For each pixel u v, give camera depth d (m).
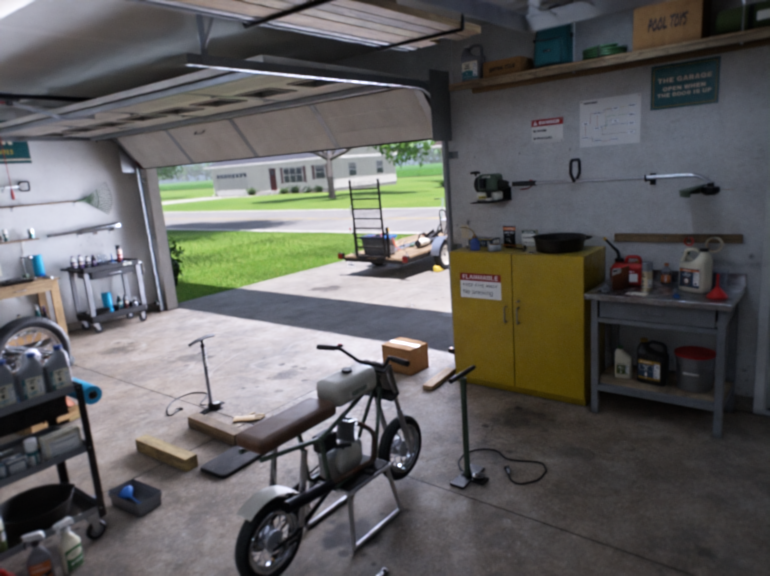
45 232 7.330
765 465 3.326
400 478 3.341
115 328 7.621
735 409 4.029
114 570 2.846
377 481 3.442
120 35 4.059
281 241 15.883
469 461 3.382
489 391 4.635
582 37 4.134
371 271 10.332
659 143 3.970
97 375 5.782
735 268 3.849
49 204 7.343
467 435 3.344
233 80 3.652
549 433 3.871
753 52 3.556
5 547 2.765
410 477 3.463
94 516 3.060
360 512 3.149
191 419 4.349
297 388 5.013
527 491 3.228
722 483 3.180
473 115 4.779
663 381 3.942
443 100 4.803
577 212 4.414
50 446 2.878
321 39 4.609
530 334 4.365
